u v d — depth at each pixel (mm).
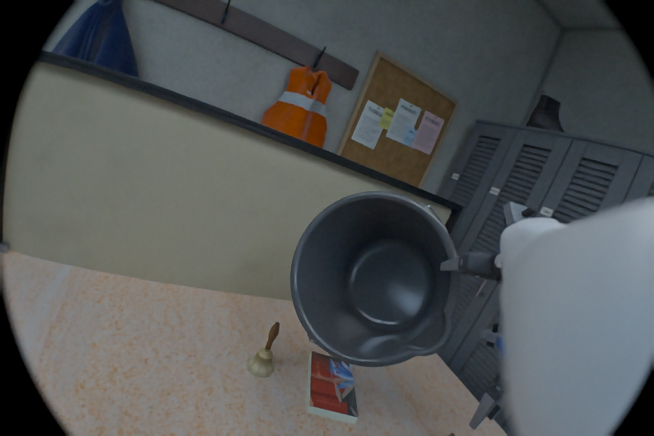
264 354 811
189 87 1226
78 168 773
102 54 953
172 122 829
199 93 1249
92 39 917
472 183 1610
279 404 742
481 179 1565
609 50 1470
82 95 712
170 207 916
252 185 988
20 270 720
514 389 61
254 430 645
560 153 1207
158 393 626
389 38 1436
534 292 66
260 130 910
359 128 1548
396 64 1479
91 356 624
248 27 1203
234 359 822
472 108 1756
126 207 865
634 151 945
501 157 1478
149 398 605
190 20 1129
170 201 909
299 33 1294
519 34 1675
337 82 1420
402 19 1420
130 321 779
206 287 1064
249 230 1044
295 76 1281
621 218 58
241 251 1063
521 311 69
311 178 1056
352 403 807
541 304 60
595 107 1525
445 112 1689
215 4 1126
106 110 751
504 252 290
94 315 736
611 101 1443
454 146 1813
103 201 832
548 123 1374
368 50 1425
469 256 433
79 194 798
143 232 911
